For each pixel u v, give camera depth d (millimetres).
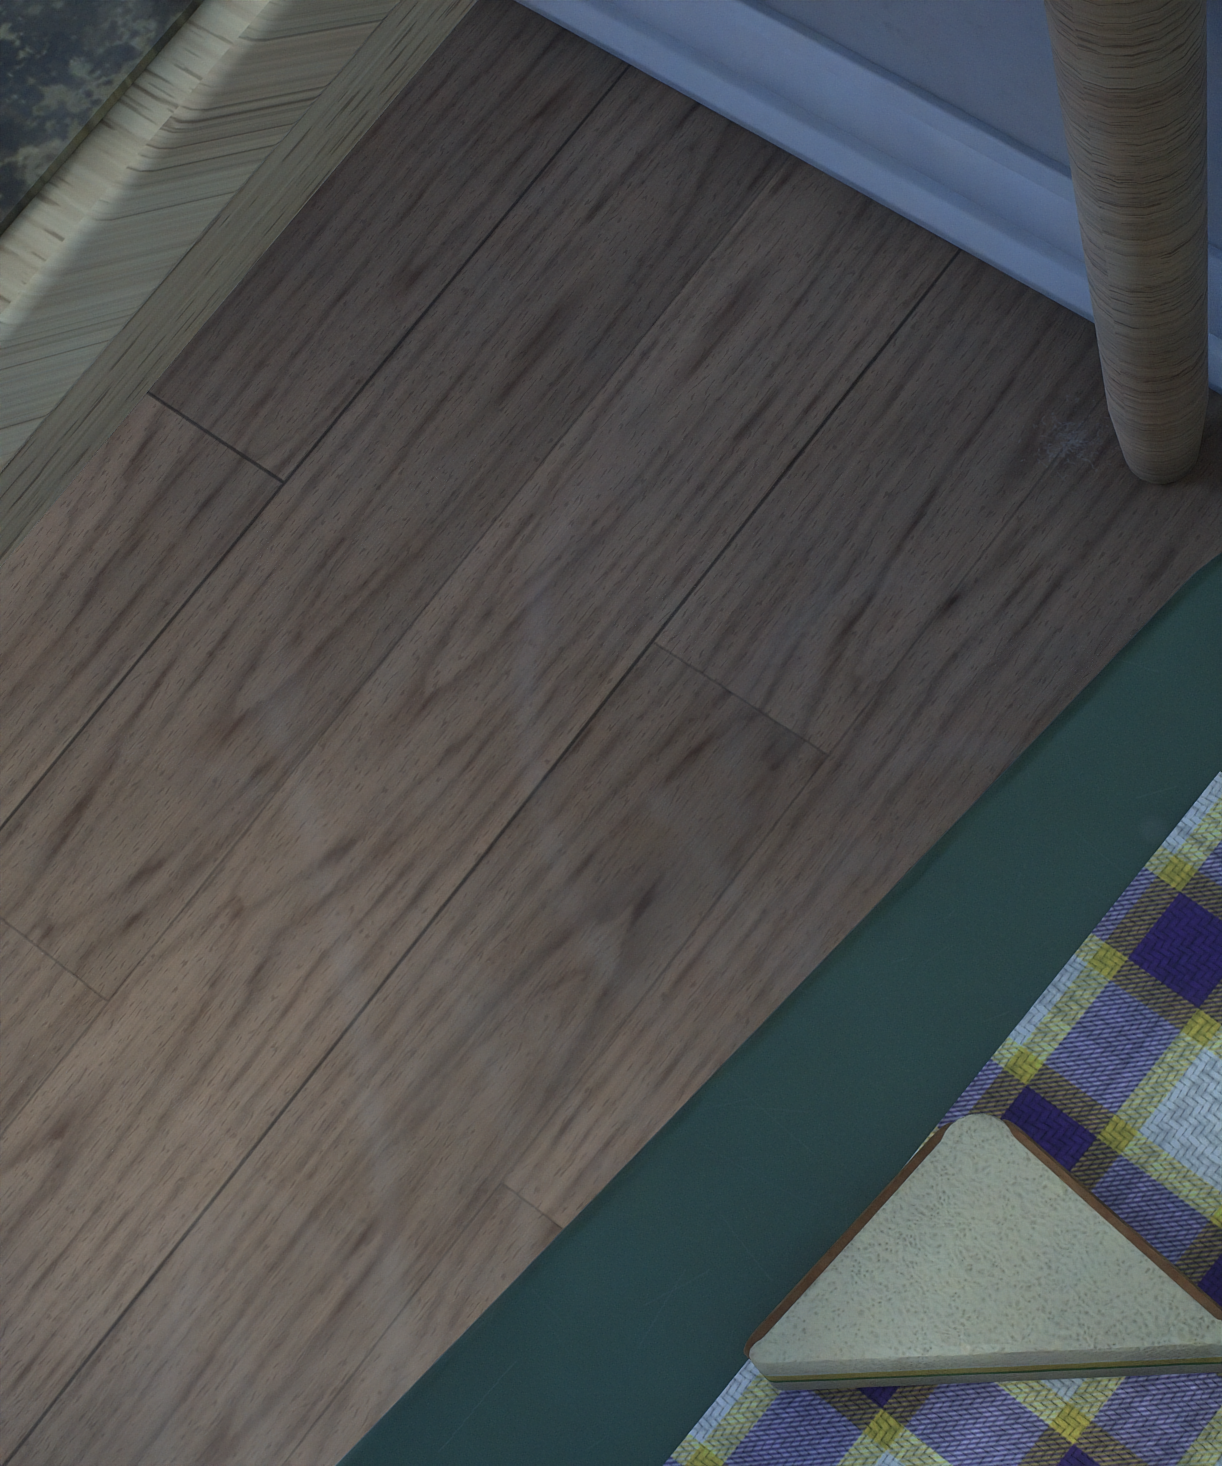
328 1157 1279
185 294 663
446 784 1331
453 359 1410
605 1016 1277
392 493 1390
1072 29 1002
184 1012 1316
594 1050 1273
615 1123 1259
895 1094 770
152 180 563
